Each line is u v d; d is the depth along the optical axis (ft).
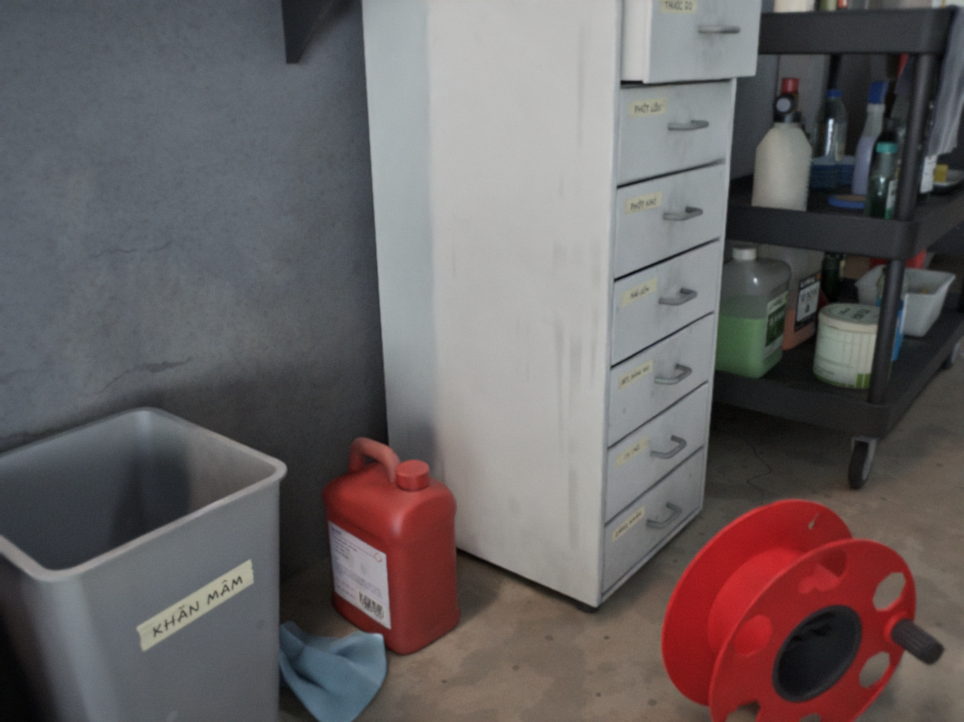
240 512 2.720
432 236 4.042
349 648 3.834
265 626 2.959
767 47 4.789
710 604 3.263
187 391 3.757
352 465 4.054
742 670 2.984
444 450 4.413
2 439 3.155
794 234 4.992
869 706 3.534
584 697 3.628
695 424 4.557
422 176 3.974
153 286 3.522
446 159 3.854
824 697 3.223
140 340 3.525
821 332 5.650
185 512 3.326
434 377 4.306
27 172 3.032
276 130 3.846
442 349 4.213
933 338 6.495
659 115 3.556
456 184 3.858
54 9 2.987
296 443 4.332
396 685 3.719
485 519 4.365
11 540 3.019
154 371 3.607
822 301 6.944
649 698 3.614
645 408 4.025
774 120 5.298
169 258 3.554
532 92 3.466
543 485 4.043
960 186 6.574
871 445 5.154
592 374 3.677
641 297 3.758
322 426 4.452
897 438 5.973
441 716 3.538
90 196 3.234
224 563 2.725
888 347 4.882
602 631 4.044
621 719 3.503
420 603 3.858
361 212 4.361
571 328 3.679
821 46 4.607
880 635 3.233
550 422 3.904
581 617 4.148
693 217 3.793
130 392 3.537
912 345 6.350
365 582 3.918
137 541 2.424
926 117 4.446
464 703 3.608
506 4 3.425
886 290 4.793
